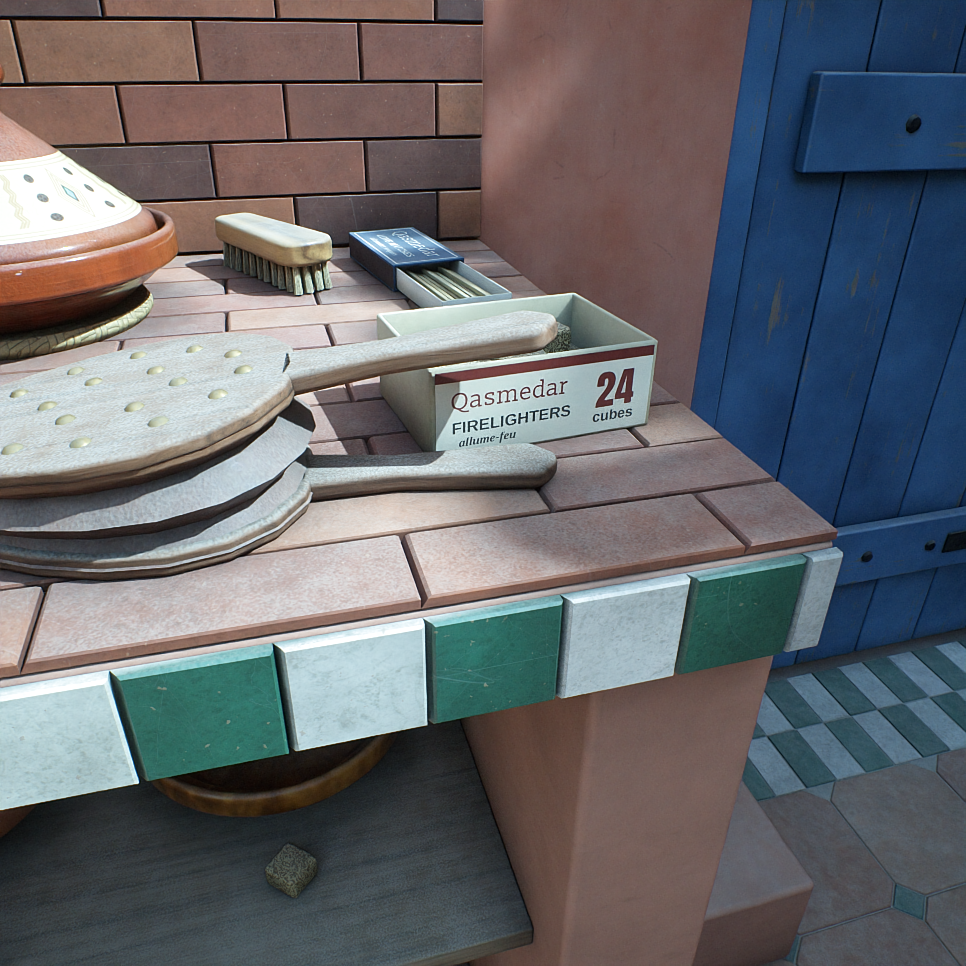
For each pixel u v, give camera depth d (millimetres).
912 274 1089
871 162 965
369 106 785
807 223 1006
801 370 1120
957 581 1450
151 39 709
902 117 947
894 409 1201
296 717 326
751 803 1010
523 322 367
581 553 351
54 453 313
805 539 368
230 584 328
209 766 325
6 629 302
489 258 810
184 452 310
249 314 640
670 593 350
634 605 348
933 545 1338
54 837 650
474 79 799
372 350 362
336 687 324
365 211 832
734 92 886
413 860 638
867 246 1047
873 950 996
